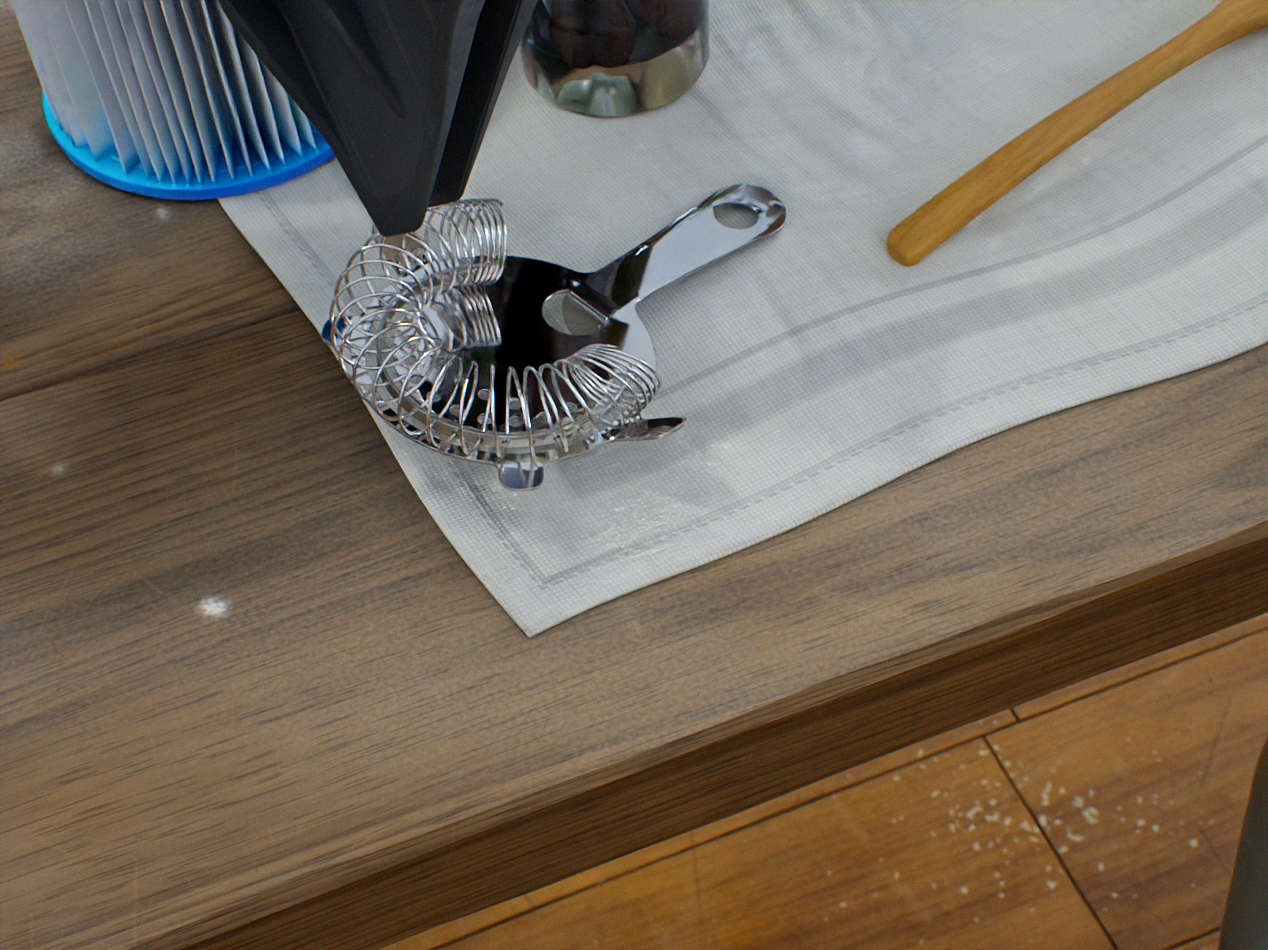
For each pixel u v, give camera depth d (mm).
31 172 647
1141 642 551
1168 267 593
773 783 531
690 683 515
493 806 496
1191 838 1382
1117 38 656
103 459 572
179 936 481
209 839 495
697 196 623
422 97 507
